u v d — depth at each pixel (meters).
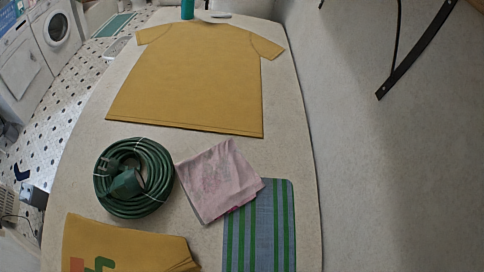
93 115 0.460
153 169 0.395
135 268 0.278
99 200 0.328
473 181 0.104
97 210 0.341
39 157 0.951
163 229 0.365
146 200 0.354
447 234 0.126
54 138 1.079
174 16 0.837
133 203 0.343
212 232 0.387
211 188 0.430
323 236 0.445
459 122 0.137
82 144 0.408
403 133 0.253
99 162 0.367
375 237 0.272
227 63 0.677
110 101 0.498
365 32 0.348
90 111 0.464
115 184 0.317
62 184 0.336
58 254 0.242
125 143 0.403
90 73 1.507
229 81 0.627
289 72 0.735
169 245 0.322
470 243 0.079
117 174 0.349
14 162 0.805
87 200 0.343
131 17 2.193
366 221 0.309
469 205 0.102
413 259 0.170
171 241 0.326
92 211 0.335
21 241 0.480
